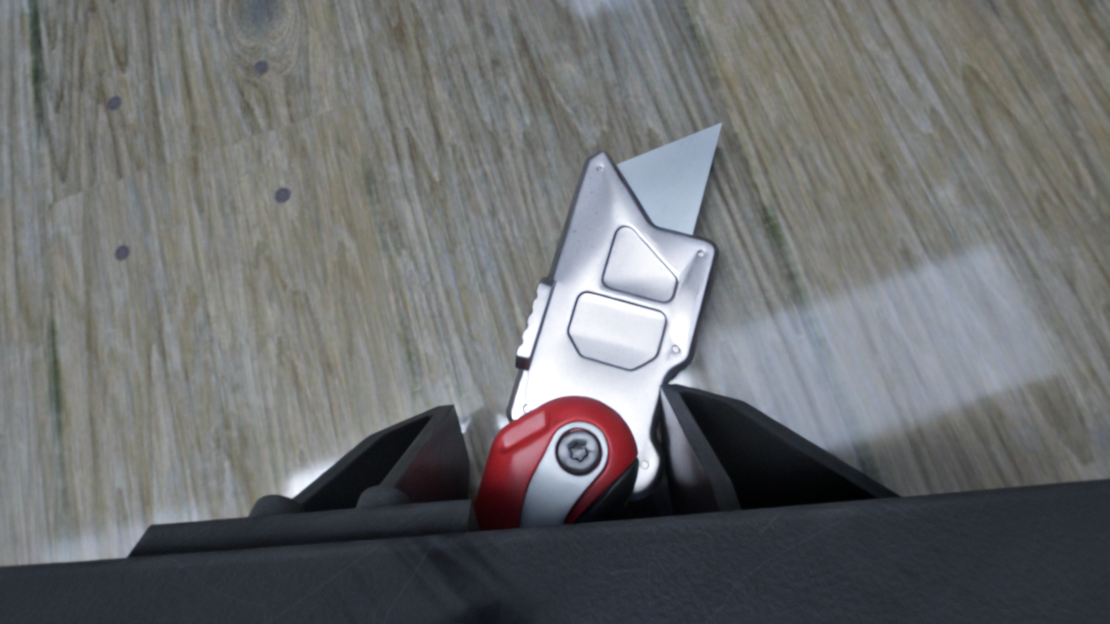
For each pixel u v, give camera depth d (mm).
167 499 118
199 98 140
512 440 96
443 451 91
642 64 128
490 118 130
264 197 132
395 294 123
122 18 148
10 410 127
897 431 106
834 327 112
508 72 132
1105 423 103
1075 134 115
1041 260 110
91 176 138
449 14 137
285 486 116
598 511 90
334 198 130
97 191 137
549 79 130
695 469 70
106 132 140
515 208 124
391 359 120
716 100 125
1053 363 106
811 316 112
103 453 122
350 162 131
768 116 123
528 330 101
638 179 112
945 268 112
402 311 122
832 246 115
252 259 128
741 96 124
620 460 91
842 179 118
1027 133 116
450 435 96
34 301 132
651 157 112
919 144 118
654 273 104
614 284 105
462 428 115
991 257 111
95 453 122
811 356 111
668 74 127
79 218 136
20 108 145
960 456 104
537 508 90
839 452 107
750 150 121
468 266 122
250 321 125
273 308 125
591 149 125
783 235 117
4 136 144
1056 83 117
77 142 141
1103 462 101
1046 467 102
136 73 143
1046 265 110
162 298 129
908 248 113
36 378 128
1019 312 108
